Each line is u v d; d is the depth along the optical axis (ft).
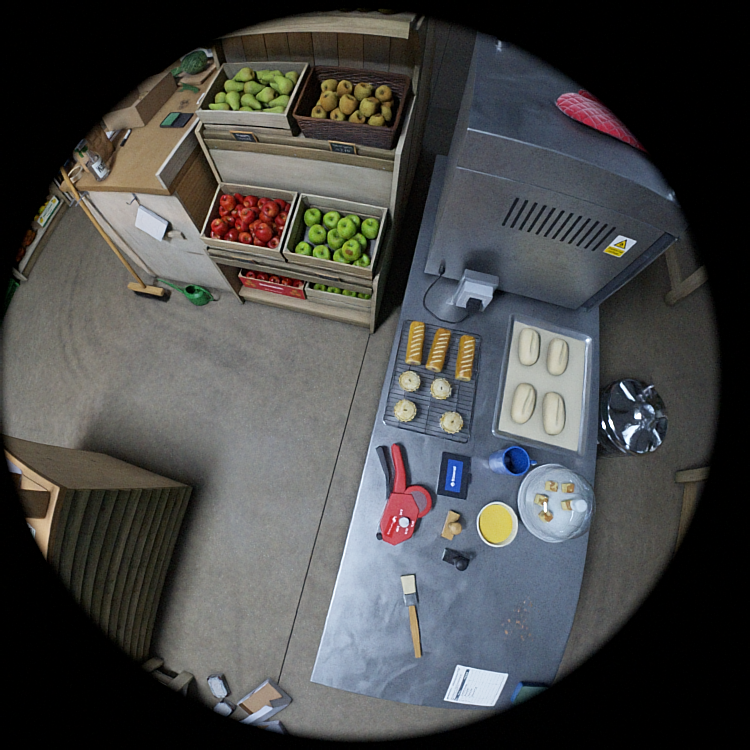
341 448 5.671
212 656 4.623
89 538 3.147
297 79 3.729
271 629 4.788
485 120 1.840
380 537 2.523
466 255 2.905
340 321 6.374
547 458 2.806
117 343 6.323
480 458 2.815
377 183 4.175
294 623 4.824
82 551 3.037
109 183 4.021
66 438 5.718
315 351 6.228
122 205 4.515
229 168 4.460
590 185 1.891
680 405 5.828
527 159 1.882
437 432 2.888
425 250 3.479
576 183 1.917
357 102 3.490
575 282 2.803
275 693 4.449
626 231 2.110
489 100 1.915
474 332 3.181
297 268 4.765
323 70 3.768
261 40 3.416
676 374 6.034
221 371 6.118
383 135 3.575
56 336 6.403
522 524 2.641
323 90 3.702
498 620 2.409
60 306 6.637
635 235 2.108
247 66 3.720
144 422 5.823
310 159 4.063
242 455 5.644
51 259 7.086
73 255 7.081
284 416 5.850
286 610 4.884
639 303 6.545
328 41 3.361
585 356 3.089
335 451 5.657
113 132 4.444
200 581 5.003
